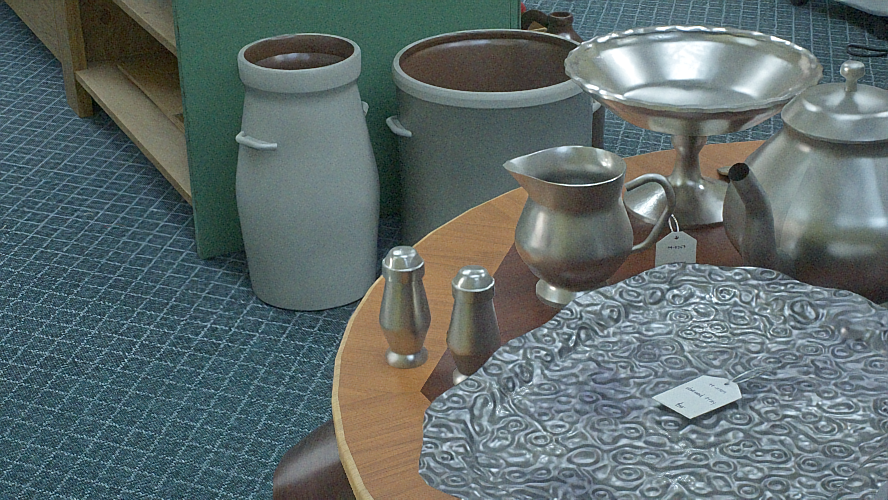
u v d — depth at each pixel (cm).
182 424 201.0
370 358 96.1
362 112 223.7
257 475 189.9
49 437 198.8
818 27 350.2
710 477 72.5
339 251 224.6
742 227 96.4
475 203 225.3
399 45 247.4
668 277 89.6
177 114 272.1
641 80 117.9
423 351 95.5
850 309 85.6
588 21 357.8
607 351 83.6
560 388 80.1
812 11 361.5
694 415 76.6
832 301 86.5
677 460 73.8
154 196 269.5
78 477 190.3
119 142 293.4
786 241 93.8
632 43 119.3
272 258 225.1
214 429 199.7
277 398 206.5
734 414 77.5
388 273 92.3
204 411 203.8
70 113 308.5
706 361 82.4
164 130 271.2
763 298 87.7
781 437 75.5
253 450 195.0
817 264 93.1
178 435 198.6
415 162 228.7
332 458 93.9
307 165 217.9
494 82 247.1
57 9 301.8
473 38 244.1
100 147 291.3
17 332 224.9
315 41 227.8
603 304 86.8
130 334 223.7
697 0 371.5
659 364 82.2
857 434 75.6
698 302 88.4
